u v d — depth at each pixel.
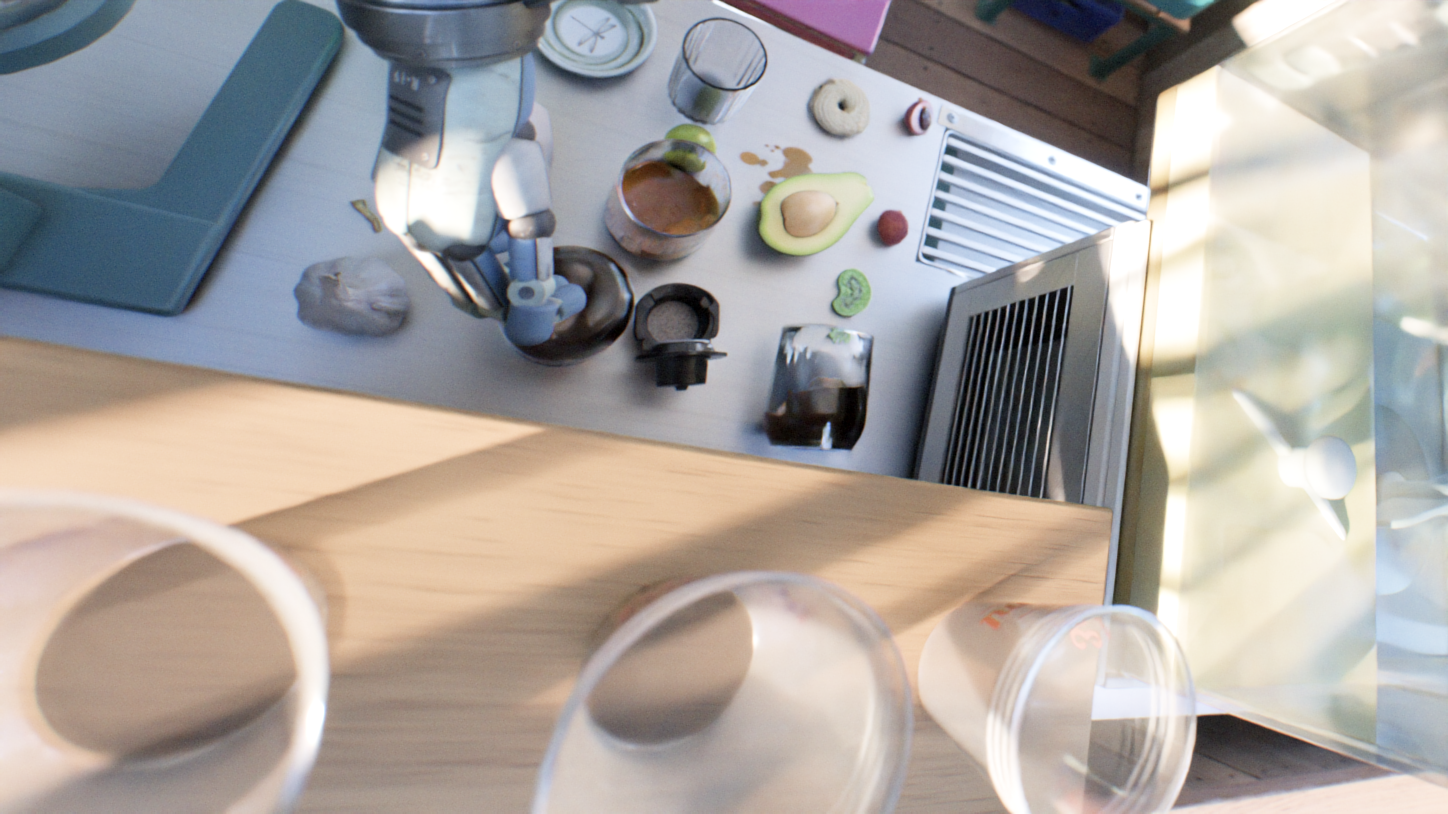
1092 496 0.482
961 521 0.351
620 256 0.621
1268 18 1.890
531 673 0.247
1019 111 1.988
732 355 0.654
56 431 0.200
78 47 0.343
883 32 1.803
